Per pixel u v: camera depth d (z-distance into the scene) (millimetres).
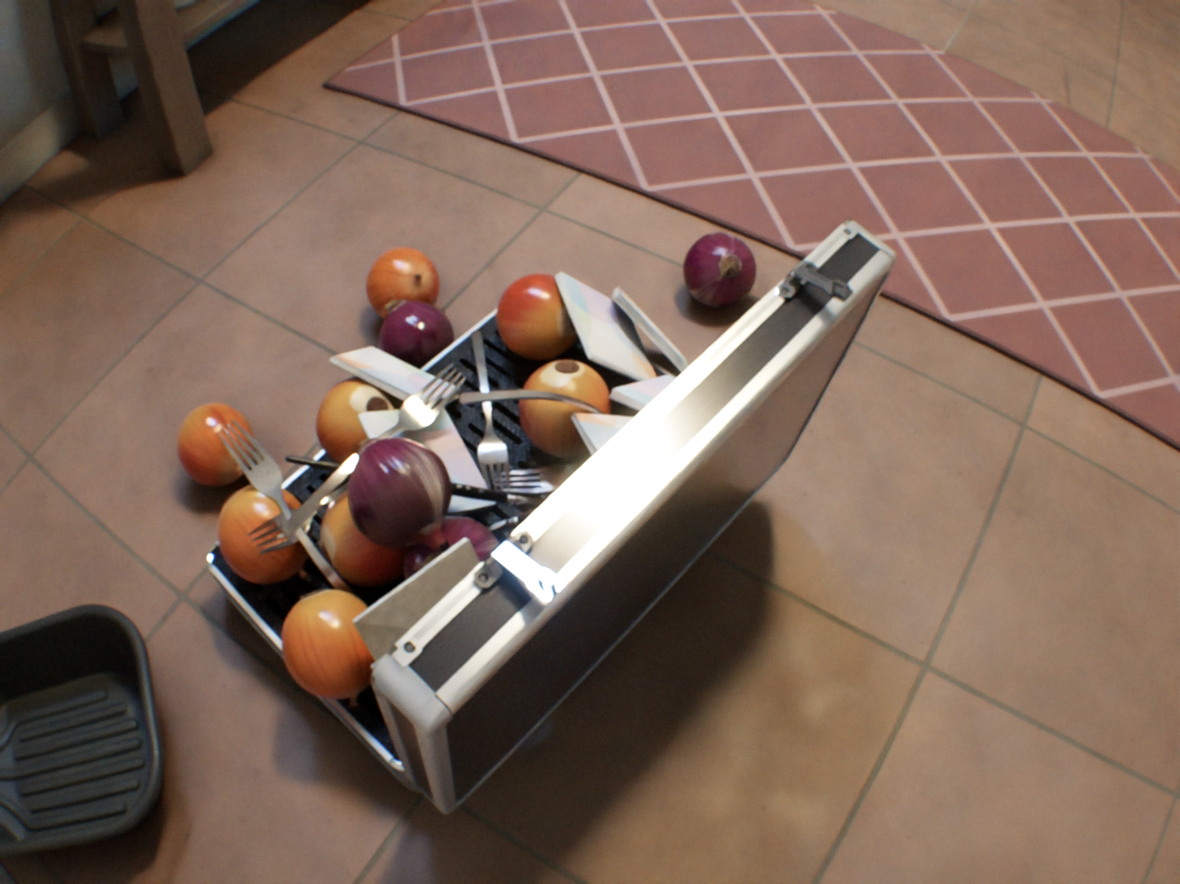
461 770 579
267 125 1288
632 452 511
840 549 859
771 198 1135
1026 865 673
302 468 853
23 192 1266
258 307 1064
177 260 1124
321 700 783
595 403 800
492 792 740
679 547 671
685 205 1130
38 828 698
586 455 853
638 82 1293
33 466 943
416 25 1425
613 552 488
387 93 1304
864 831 707
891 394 962
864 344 1002
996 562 843
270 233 1141
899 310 1031
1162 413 932
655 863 703
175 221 1171
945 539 860
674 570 731
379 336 957
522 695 567
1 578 859
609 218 1127
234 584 785
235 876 694
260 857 705
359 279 1082
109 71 1256
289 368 1007
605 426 764
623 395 807
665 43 1359
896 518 876
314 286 1079
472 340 926
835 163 1178
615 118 1240
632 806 731
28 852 621
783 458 821
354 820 726
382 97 1298
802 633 813
